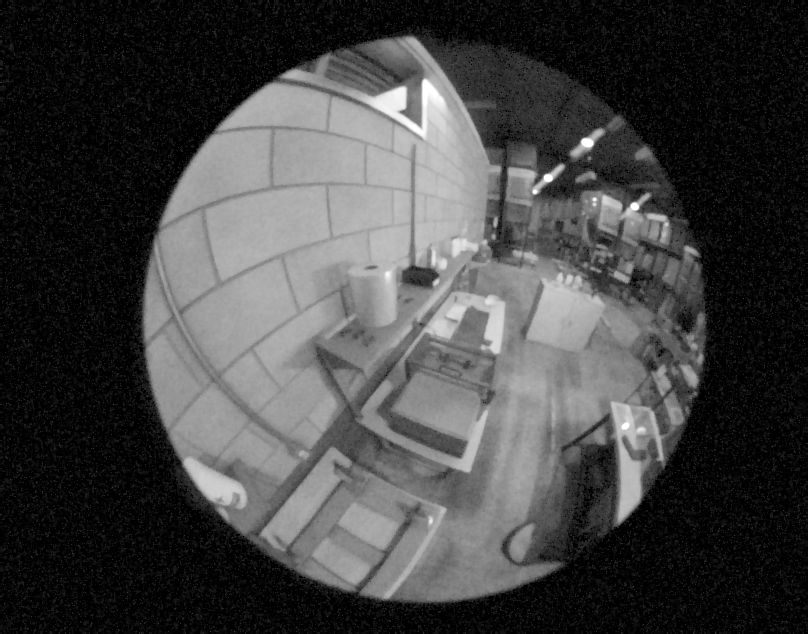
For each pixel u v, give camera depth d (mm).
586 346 2658
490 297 3545
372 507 492
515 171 4702
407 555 273
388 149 585
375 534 372
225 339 266
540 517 695
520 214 5739
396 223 864
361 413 883
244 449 283
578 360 2373
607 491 502
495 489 1068
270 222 316
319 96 183
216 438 192
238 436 275
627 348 2457
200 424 151
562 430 1449
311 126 251
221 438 210
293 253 423
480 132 4877
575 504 656
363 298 566
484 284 4932
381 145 538
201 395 180
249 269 307
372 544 322
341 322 705
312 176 366
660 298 3892
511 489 1036
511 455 1342
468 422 678
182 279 124
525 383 2115
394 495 545
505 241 8659
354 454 995
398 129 562
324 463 641
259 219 282
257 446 339
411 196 901
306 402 581
